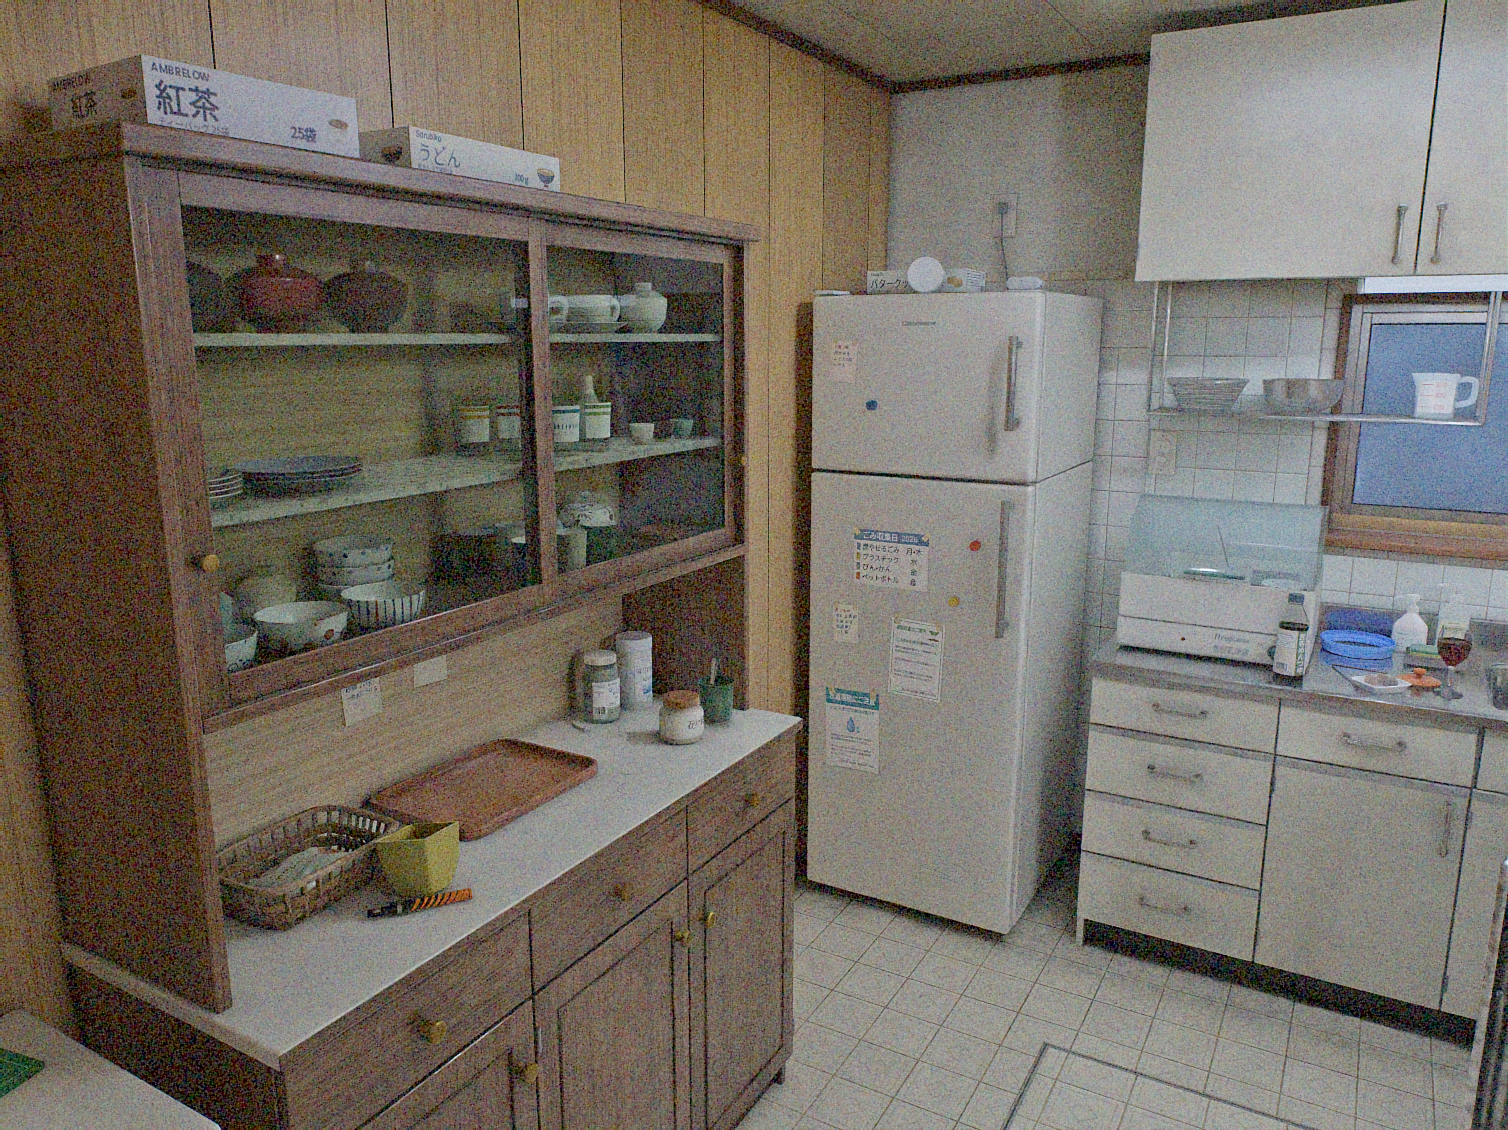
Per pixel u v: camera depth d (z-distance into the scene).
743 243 2.143
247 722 1.656
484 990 1.530
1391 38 2.465
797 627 3.266
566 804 1.878
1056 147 3.232
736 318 2.183
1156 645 2.909
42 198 1.181
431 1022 1.420
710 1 2.521
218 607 1.246
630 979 1.851
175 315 1.167
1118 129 3.137
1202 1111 2.387
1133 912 2.927
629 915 1.829
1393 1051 2.585
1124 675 2.827
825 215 3.153
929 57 3.112
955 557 2.893
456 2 1.883
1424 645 2.824
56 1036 1.334
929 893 3.112
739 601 2.299
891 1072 2.518
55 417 1.245
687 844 1.973
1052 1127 2.340
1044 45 2.982
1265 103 2.614
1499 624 2.856
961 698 2.955
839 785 3.202
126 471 1.190
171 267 1.158
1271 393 2.871
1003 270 3.375
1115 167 3.159
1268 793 2.698
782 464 3.080
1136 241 3.165
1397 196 2.512
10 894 1.394
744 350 2.188
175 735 1.233
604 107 2.253
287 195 1.269
